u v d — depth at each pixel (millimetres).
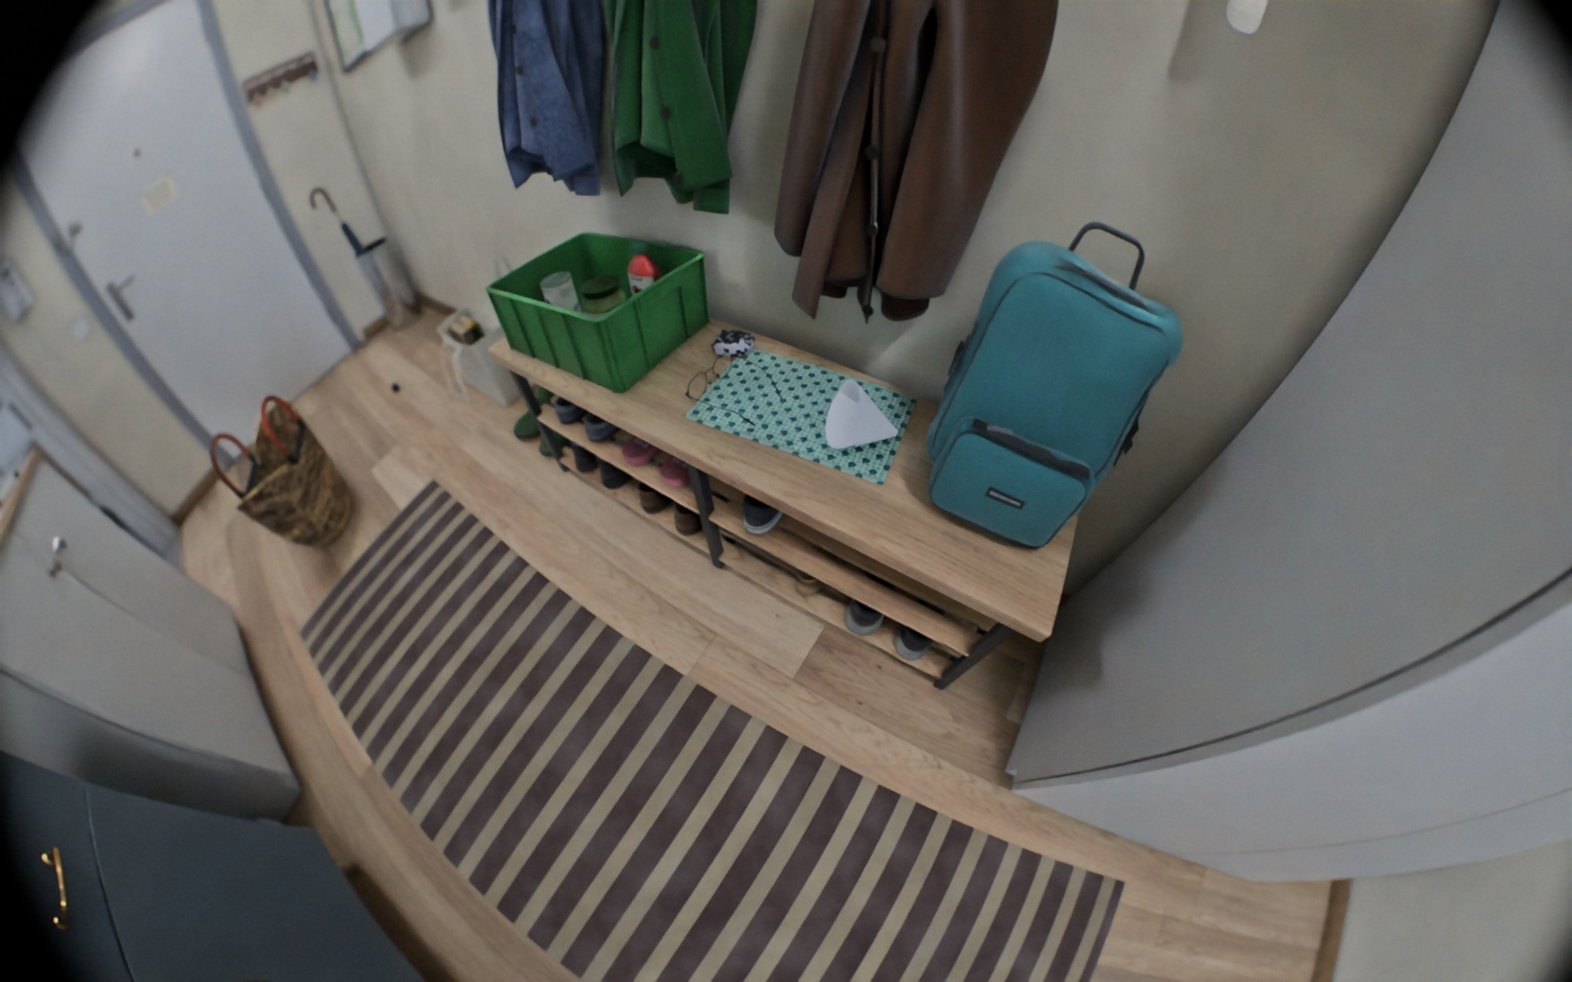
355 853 575
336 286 1404
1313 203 285
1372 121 169
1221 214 374
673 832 760
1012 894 709
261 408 698
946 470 589
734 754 866
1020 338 474
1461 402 147
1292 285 368
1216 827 467
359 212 1321
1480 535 119
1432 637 145
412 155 1003
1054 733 749
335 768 674
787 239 618
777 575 1053
